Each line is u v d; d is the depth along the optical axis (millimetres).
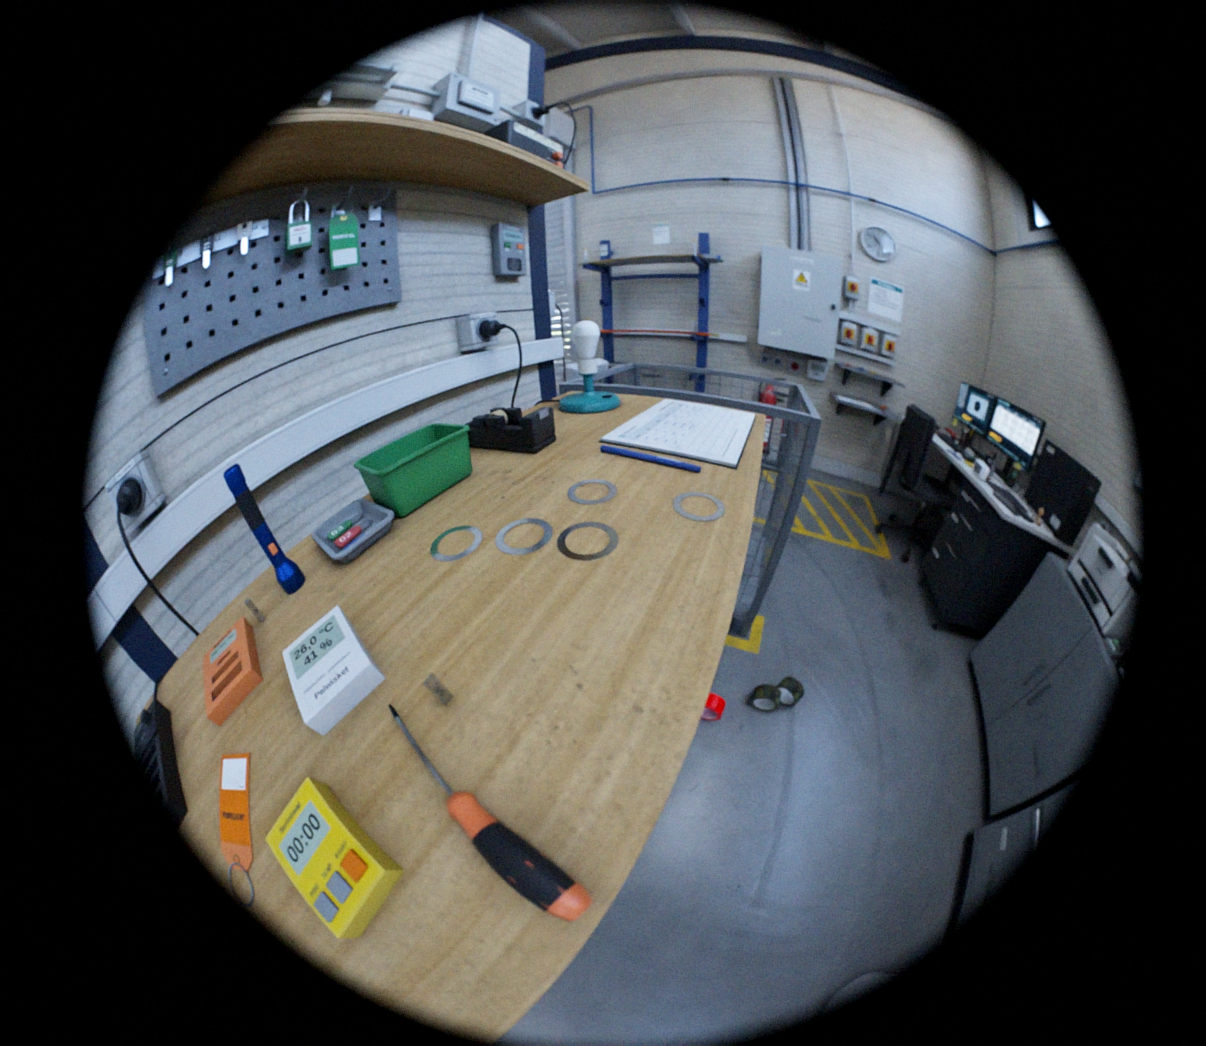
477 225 433
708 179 1358
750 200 1390
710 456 422
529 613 222
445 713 155
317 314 255
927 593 1210
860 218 1063
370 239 261
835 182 956
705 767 781
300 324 237
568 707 164
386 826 88
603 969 242
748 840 559
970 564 806
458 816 96
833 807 571
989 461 794
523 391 769
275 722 113
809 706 894
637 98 942
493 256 507
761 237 1563
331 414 330
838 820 528
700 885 464
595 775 131
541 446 465
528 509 336
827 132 638
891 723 741
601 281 2204
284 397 269
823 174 956
